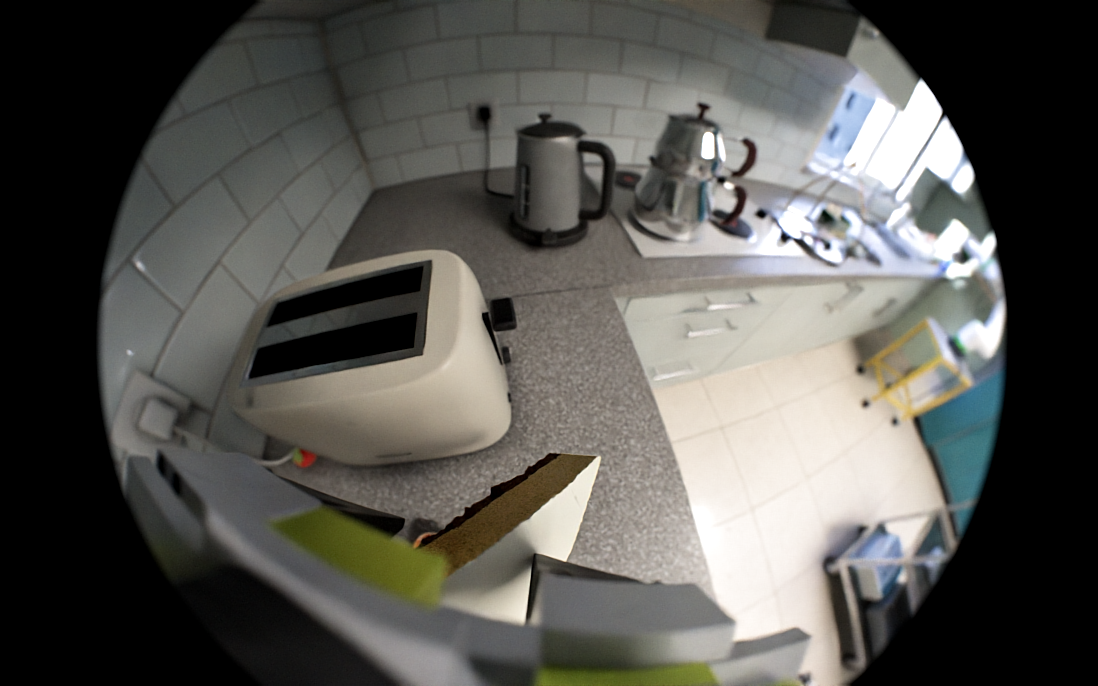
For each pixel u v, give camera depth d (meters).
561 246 0.532
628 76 0.577
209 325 0.211
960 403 0.704
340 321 0.181
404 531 0.250
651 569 0.235
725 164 0.849
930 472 0.872
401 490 0.277
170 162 0.111
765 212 0.653
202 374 0.194
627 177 0.738
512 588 0.089
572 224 0.513
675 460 0.307
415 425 0.191
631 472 0.300
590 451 0.314
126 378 0.088
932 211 0.909
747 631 0.657
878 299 0.918
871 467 1.002
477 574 0.084
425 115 0.589
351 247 0.546
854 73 0.299
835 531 0.844
